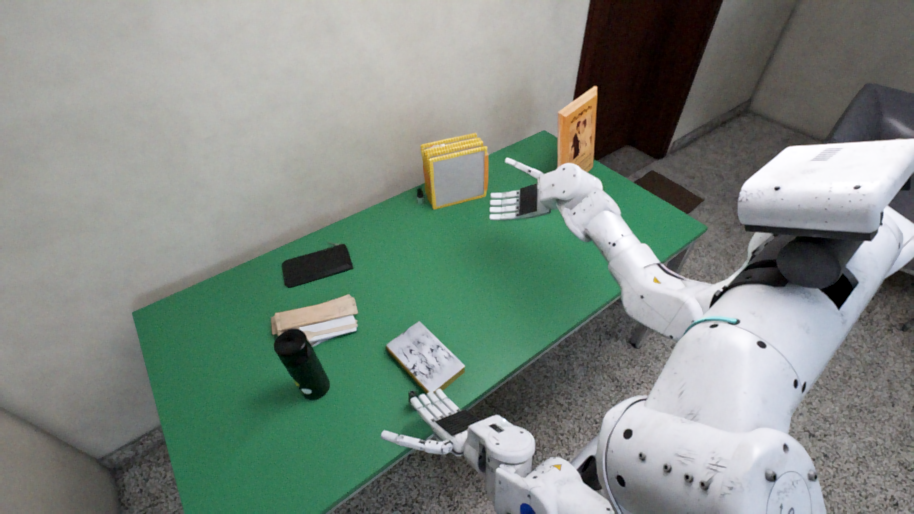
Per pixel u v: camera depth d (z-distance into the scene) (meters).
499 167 1.621
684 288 0.778
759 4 2.526
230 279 1.243
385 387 1.010
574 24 1.696
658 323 0.771
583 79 1.906
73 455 1.381
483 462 0.769
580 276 1.246
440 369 1.011
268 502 0.845
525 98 1.768
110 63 0.919
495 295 1.199
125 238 1.138
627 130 2.909
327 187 1.430
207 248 1.295
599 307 1.170
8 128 0.880
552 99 1.876
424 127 1.534
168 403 0.985
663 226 1.392
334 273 1.250
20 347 1.134
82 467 1.393
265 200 1.321
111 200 1.068
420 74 1.400
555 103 1.904
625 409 0.402
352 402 0.985
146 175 1.083
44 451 1.263
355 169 1.457
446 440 0.773
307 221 1.460
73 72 0.892
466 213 1.439
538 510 0.606
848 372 1.812
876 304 2.057
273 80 1.137
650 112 2.785
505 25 1.495
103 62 0.911
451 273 1.255
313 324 1.122
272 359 1.063
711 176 2.767
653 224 1.398
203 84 1.045
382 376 1.030
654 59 2.591
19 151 0.911
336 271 1.254
